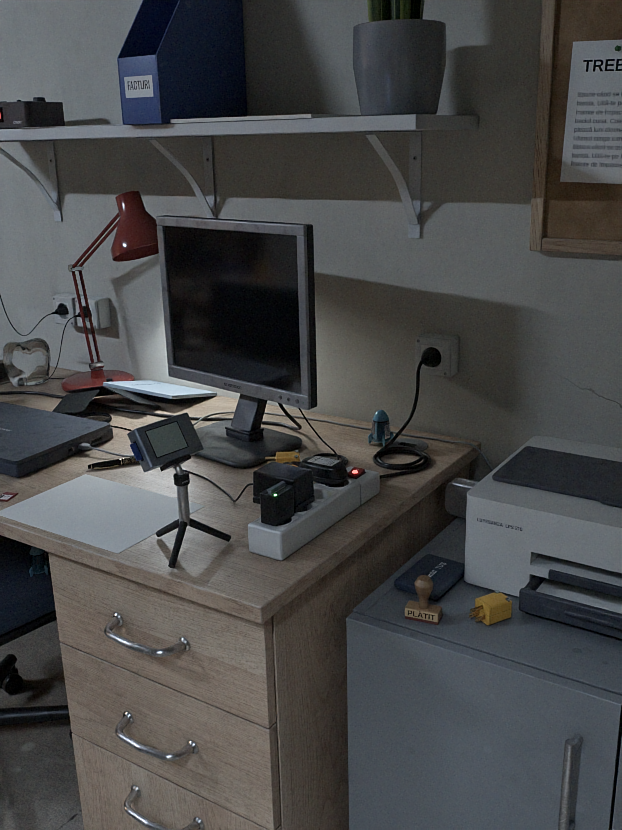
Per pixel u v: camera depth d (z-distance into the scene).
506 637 1.134
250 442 1.609
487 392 1.599
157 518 1.322
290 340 1.475
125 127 1.586
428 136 1.527
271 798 1.183
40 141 2.057
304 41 1.609
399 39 1.300
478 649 1.111
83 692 1.362
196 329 1.630
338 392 1.783
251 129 1.438
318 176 1.670
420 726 1.173
